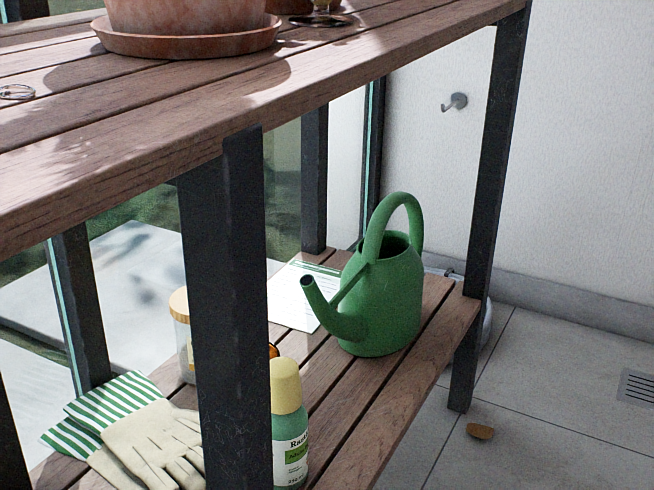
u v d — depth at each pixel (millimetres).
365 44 560
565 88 1389
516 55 968
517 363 1440
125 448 809
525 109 1448
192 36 478
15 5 672
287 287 1190
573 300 1563
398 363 1014
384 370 986
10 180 275
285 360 730
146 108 374
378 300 965
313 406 914
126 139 324
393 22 691
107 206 294
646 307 1486
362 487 786
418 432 1246
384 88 1579
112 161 296
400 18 705
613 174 1413
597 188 1442
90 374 895
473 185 1581
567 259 1542
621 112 1355
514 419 1281
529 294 1613
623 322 1525
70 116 358
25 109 369
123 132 334
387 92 1590
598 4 1295
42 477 792
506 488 1128
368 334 989
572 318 1583
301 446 750
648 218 1415
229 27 501
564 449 1212
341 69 472
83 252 831
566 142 1434
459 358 1242
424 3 811
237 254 398
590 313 1556
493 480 1143
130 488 772
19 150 308
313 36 591
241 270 406
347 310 989
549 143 1452
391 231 1053
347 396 932
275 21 562
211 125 349
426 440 1228
